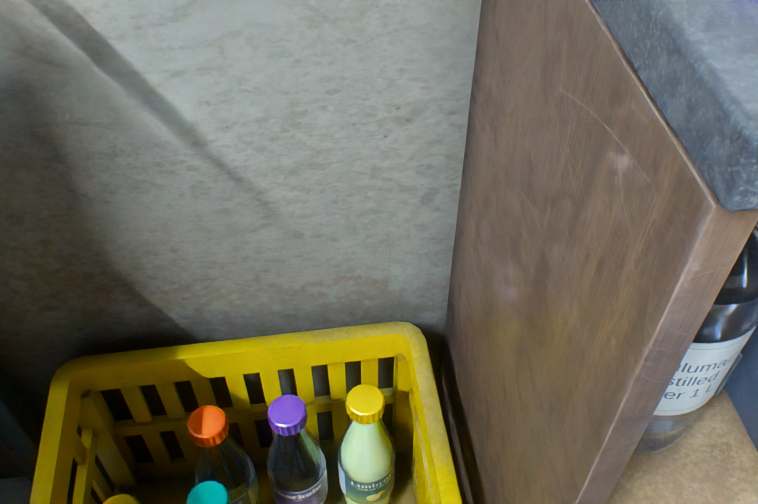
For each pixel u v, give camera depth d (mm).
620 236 306
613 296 320
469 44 507
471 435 663
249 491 727
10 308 636
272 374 709
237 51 486
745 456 472
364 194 596
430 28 493
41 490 578
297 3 467
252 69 497
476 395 624
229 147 542
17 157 523
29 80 480
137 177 551
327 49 494
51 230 577
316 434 805
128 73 486
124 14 456
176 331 690
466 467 704
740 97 222
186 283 644
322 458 764
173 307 665
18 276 609
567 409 395
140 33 467
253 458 826
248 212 592
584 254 348
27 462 731
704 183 241
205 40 477
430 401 632
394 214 617
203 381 702
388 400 768
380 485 742
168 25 466
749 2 258
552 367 413
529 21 392
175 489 826
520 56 413
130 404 713
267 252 630
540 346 432
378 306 706
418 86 526
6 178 535
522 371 475
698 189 243
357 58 502
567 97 349
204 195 573
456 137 566
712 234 244
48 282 619
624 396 319
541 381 437
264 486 829
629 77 284
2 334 659
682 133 249
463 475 724
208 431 647
